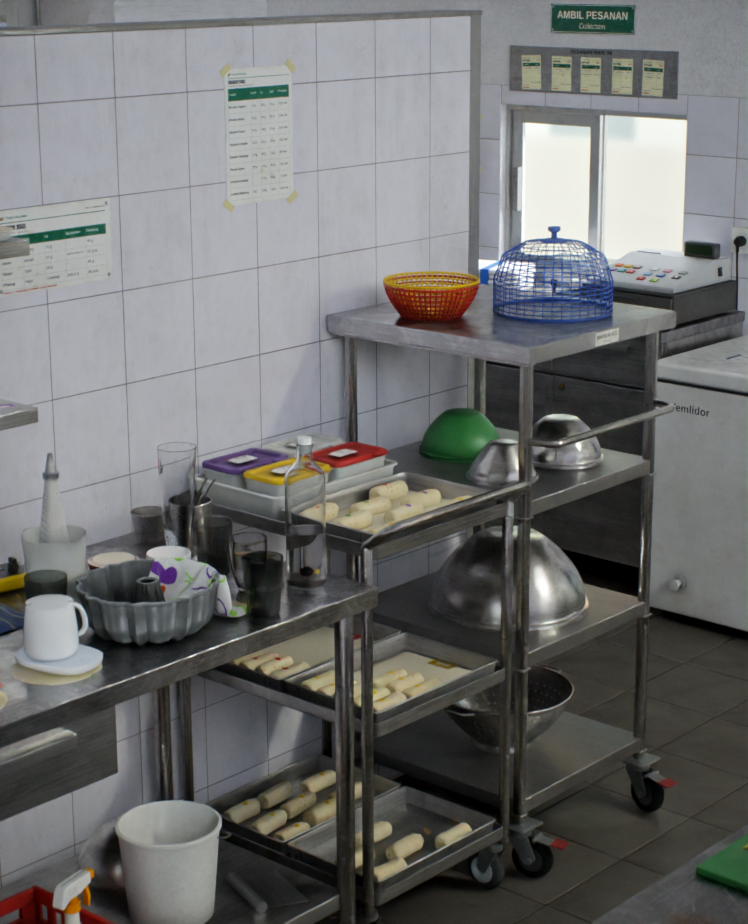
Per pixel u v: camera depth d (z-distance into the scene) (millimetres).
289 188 4334
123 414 4076
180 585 3599
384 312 4506
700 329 6213
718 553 5957
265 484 4126
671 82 6493
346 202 4487
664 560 6101
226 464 4198
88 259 3927
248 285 4291
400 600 4700
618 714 5414
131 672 3333
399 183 4616
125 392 4070
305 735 4704
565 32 6742
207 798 4478
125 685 3302
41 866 4121
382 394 4703
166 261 4094
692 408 5914
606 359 6223
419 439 4841
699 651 5897
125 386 4067
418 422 4826
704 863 2645
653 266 6315
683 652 5889
